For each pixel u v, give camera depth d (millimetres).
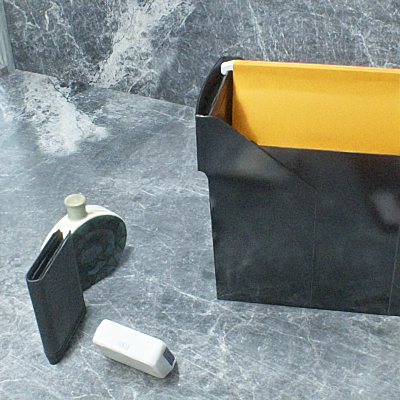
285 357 872
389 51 1124
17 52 1526
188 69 1333
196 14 1263
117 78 1428
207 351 887
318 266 896
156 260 1029
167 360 843
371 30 1120
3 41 1503
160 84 1383
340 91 904
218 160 839
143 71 1387
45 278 815
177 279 995
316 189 836
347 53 1162
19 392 847
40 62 1508
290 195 845
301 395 825
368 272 886
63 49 1458
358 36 1137
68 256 870
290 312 933
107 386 850
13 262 1040
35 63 1517
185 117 1345
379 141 913
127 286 988
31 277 826
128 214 1118
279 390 832
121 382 854
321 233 868
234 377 852
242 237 893
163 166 1218
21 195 1173
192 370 864
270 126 936
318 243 877
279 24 1195
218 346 893
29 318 947
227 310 942
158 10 1297
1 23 1484
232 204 869
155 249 1048
